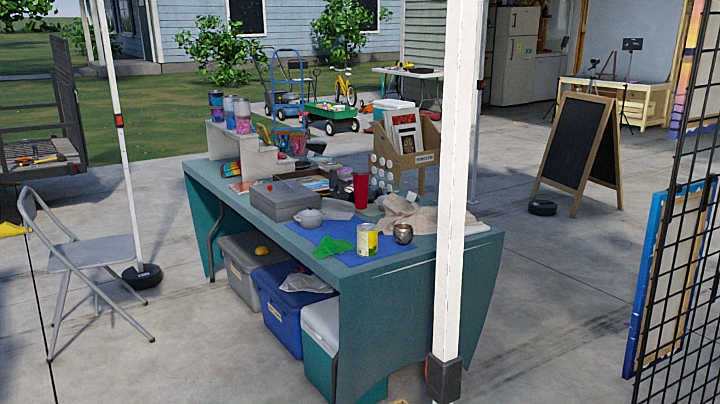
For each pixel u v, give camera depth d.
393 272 1.949
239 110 2.797
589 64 8.455
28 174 4.281
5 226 4.135
